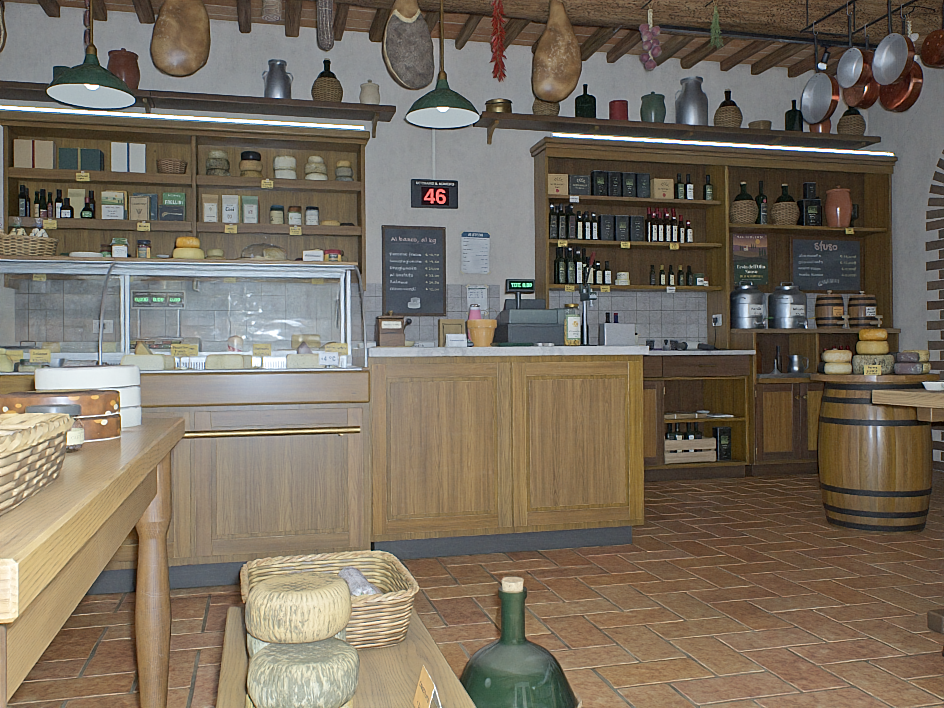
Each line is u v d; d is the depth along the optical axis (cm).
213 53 571.6
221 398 321.6
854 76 443.3
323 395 331.0
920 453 409.1
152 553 143.7
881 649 253.2
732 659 246.0
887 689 223.2
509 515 373.5
